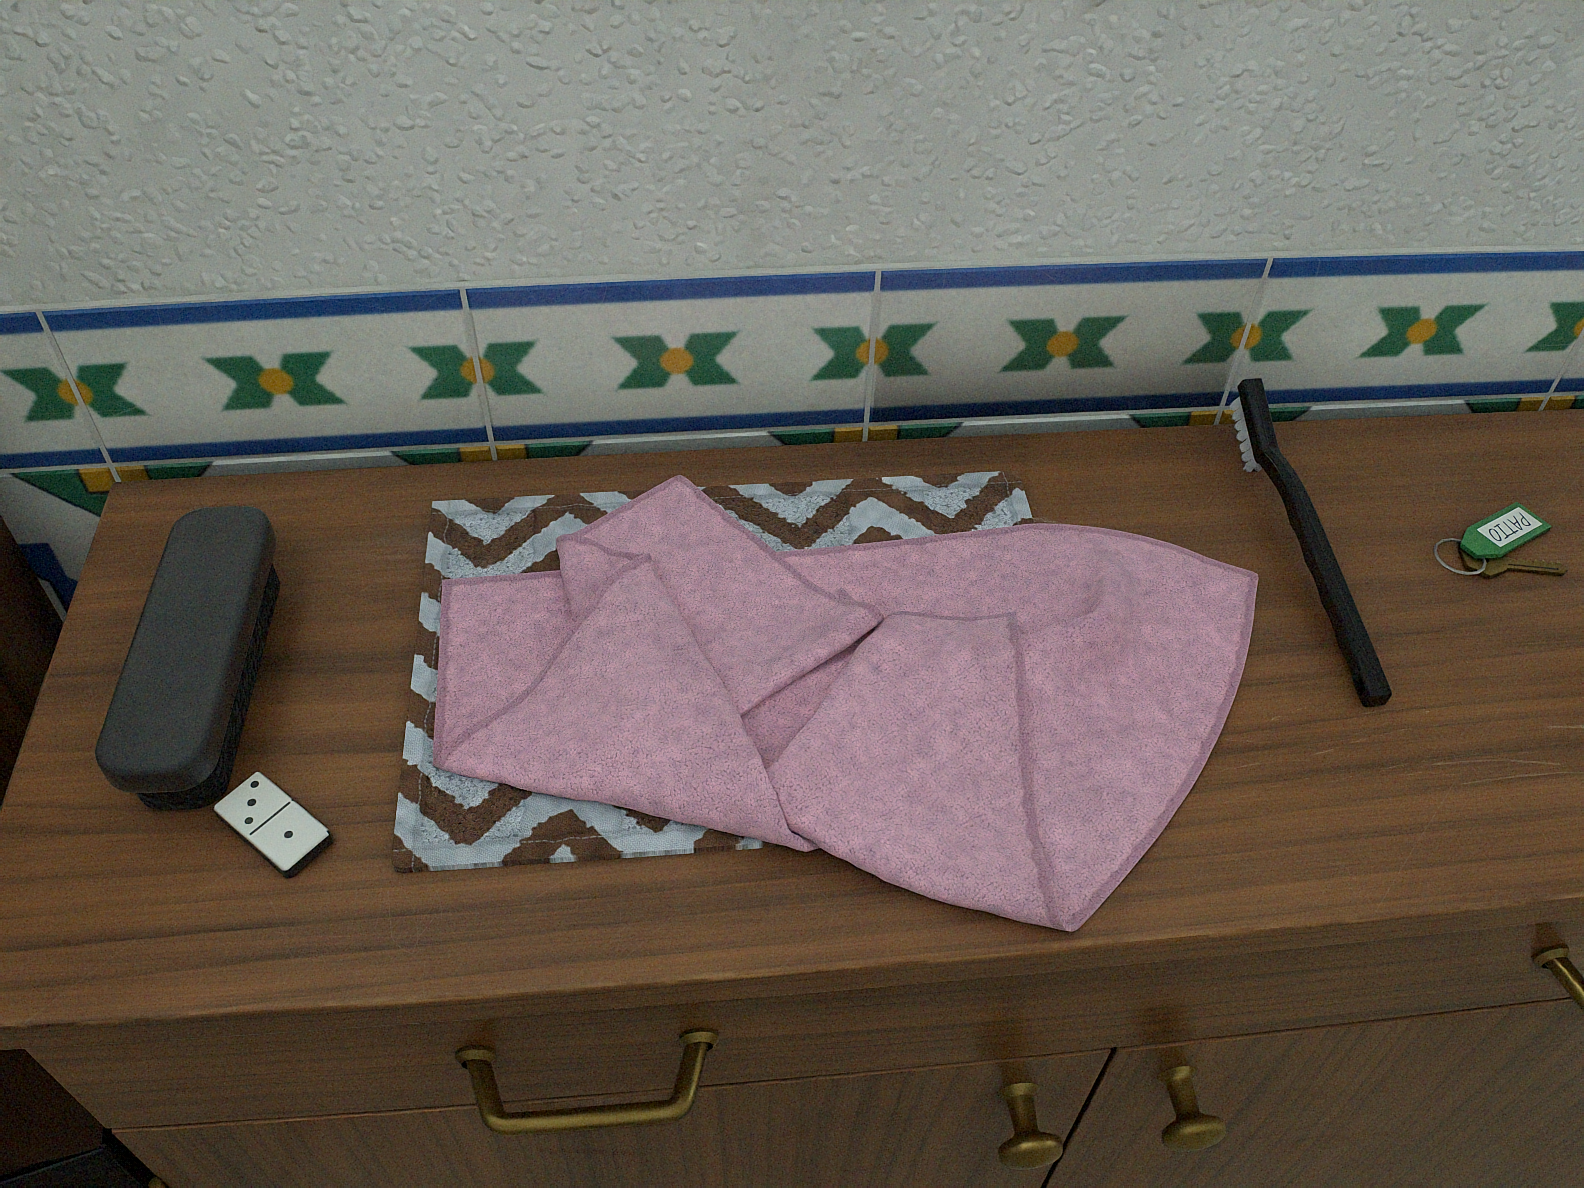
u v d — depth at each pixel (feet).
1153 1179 2.622
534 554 2.103
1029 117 1.949
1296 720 1.936
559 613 2.012
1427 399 2.440
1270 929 1.713
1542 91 1.990
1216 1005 1.986
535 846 1.754
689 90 1.866
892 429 2.362
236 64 1.768
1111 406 2.374
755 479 2.253
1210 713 1.928
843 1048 1.960
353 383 2.168
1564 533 2.211
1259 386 2.265
